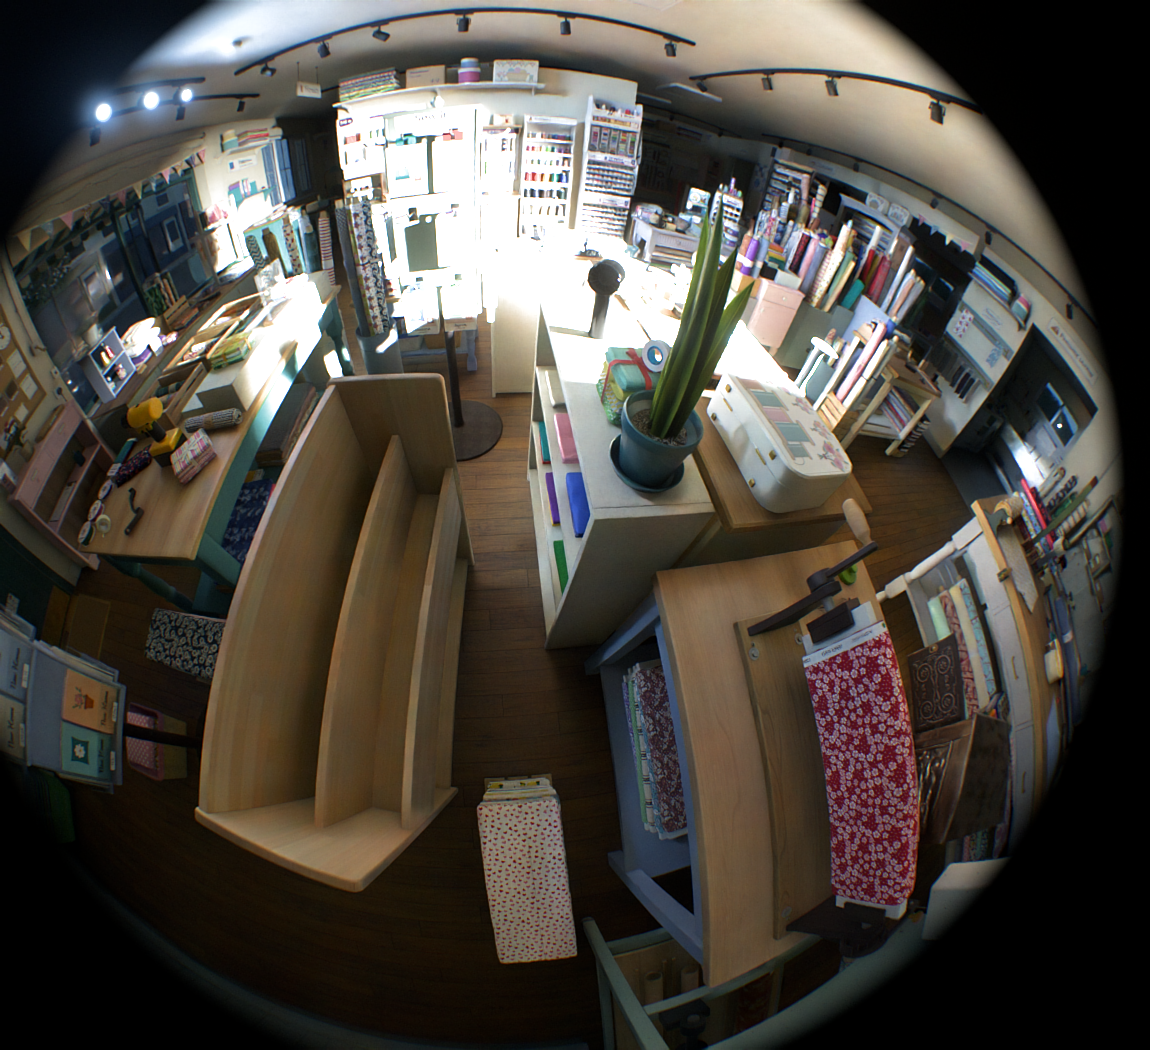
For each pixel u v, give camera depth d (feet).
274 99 4.629
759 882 0.908
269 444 4.507
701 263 1.115
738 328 3.459
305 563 2.088
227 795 0.934
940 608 3.240
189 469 2.171
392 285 5.401
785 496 1.811
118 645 3.093
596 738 3.588
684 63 4.160
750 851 1.041
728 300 6.994
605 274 2.325
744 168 14.451
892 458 7.073
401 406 2.567
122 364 4.419
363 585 2.198
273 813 1.134
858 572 2.013
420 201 2.777
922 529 5.641
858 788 0.790
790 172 6.938
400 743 2.191
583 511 2.746
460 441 5.920
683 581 1.959
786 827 1.051
